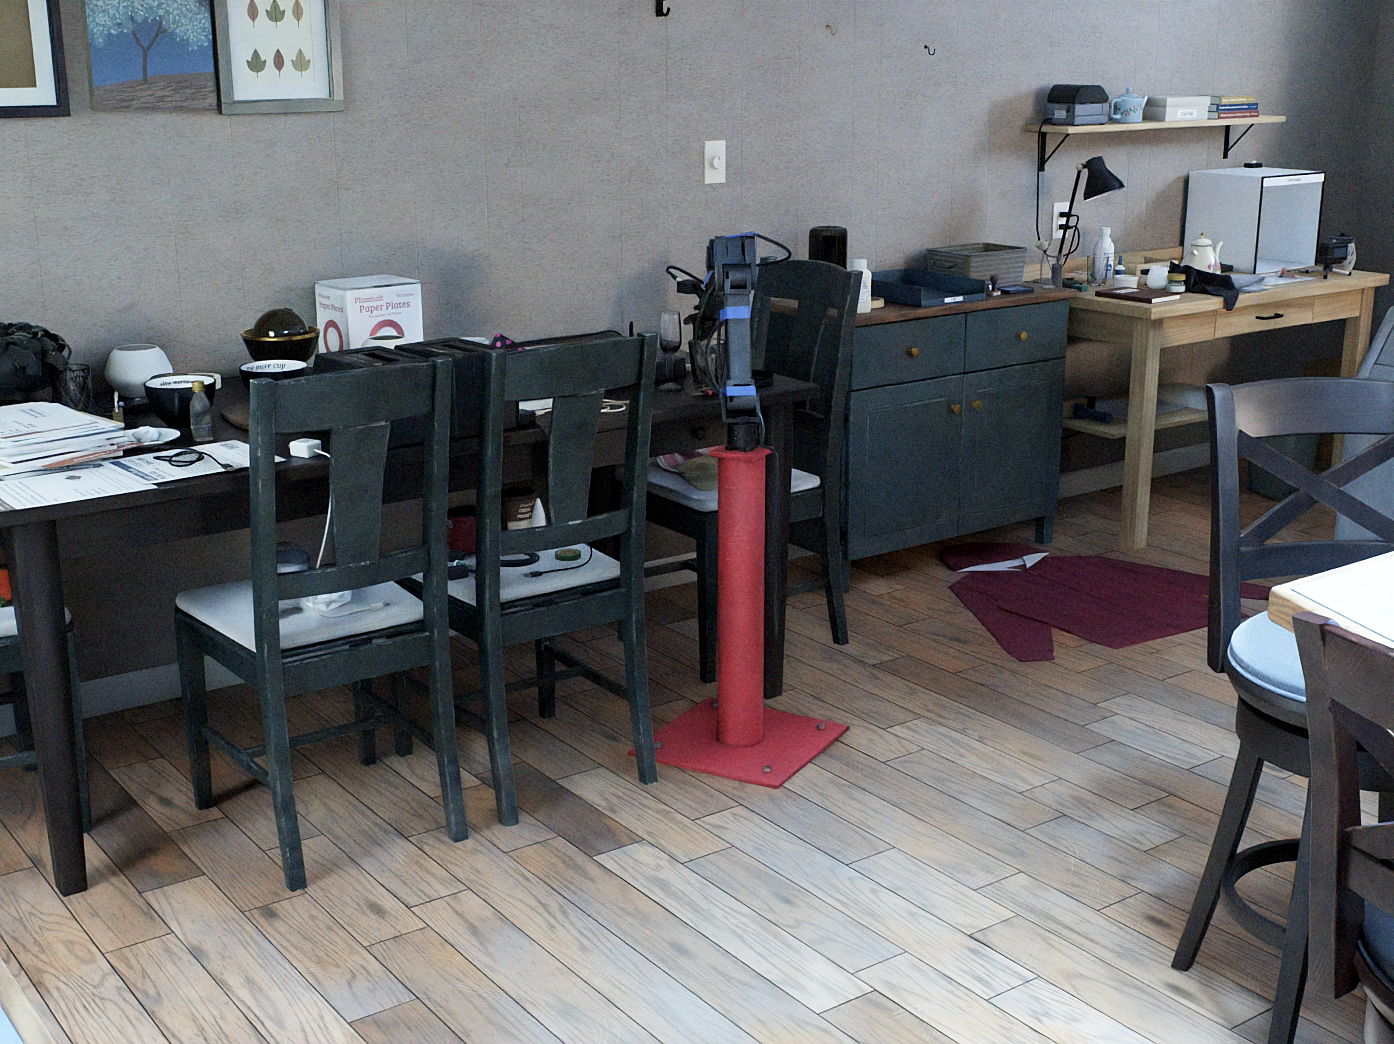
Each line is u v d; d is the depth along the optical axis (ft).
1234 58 19.578
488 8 14.027
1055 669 14.297
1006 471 17.028
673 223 15.570
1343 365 19.245
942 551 17.517
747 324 12.128
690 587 16.414
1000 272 17.112
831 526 14.477
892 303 16.164
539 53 14.391
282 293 13.542
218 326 13.298
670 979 9.659
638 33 14.908
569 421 11.038
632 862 11.013
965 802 11.852
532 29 14.303
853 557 16.066
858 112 16.539
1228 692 13.797
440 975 9.706
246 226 13.249
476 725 11.690
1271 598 6.726
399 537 14.646
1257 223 18.823
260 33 12.937
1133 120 18.161
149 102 12.479
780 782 12.089
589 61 14.687
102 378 12.864
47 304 12.509
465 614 11.545
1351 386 9.214
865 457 15.882
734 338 12.115
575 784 12.149
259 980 9.660
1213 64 19.390
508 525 12.395
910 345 15.883
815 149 16.333
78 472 10.478
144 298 12.913
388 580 10.673
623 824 11.538
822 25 16.052
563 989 9.562
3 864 11.007
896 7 16.522
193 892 10.645
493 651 11.290
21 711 12.235
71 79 12.256
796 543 16.560
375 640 14.686
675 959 9.868
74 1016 9.313
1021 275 17.301
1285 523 9.170
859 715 13.353
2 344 11.311
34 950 9.981
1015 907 10.439
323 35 13.220
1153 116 18.539
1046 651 14.676
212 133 12.934
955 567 16.897
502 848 11.205
